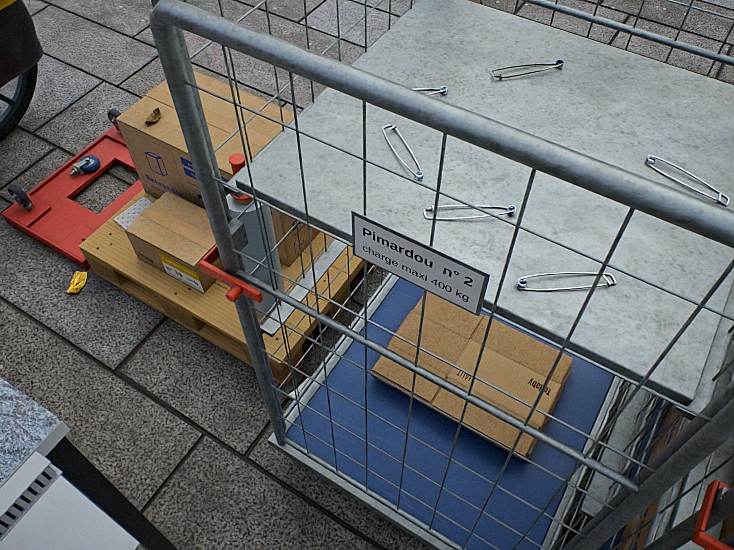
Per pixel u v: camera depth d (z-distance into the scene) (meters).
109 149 2.437
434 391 1.616
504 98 1.028
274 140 0.997
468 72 1.069
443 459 1.570
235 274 0.998
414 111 0.538
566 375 1.669
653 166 0.929
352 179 0.920
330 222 0.871
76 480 1.009
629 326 0.769
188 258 1.805
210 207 0.872
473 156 0.947
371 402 1.662
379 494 1.520
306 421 1.632
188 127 0.758
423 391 1.617
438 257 0.675
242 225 0.959
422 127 0.986
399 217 0.876
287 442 1.546
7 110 2.503
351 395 1.675
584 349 0.753
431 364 1.663
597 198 0.895
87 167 2.336
